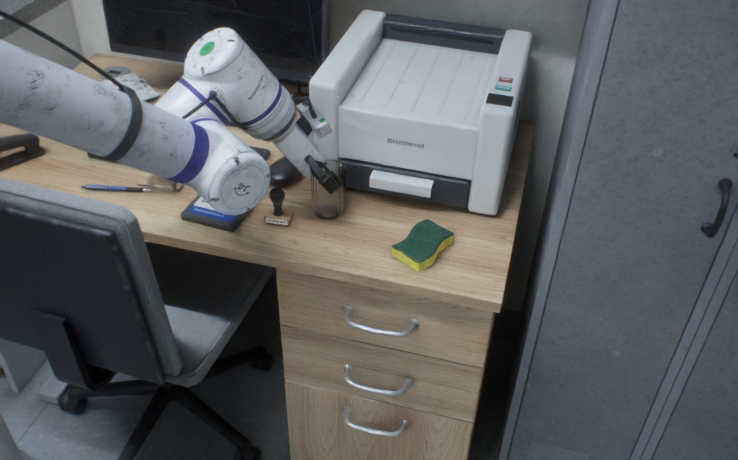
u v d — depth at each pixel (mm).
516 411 1602
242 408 1924
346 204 1432
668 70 1060
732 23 999
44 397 1894
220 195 1000
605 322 1382
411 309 1320
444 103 1368
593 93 1110
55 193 1147
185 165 967
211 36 1117
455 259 1314
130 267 1186
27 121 807
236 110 1133
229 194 1009
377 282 1272
